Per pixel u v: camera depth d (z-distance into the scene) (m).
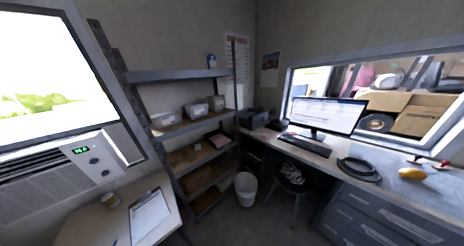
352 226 0.705
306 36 0.966
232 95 1.409
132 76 0.496
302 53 1.035
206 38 0.981
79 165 0.631
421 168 0.619
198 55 0.985
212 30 0.992
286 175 0.987
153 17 0.719
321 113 0.962
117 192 0.868
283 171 1.032
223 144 1.135
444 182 0.528
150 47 0.759
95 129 0.718
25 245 0.650
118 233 0.607
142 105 0.831
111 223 0.658
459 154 0.583
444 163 0.576
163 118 0.726
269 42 1.242
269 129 1.322
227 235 1.074
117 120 0.773
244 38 1.245
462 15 0.462
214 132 1.364
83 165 0.642
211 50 1.046
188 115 0.908
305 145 0.924
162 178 0.963
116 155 0.791
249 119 1.287
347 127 0.852
